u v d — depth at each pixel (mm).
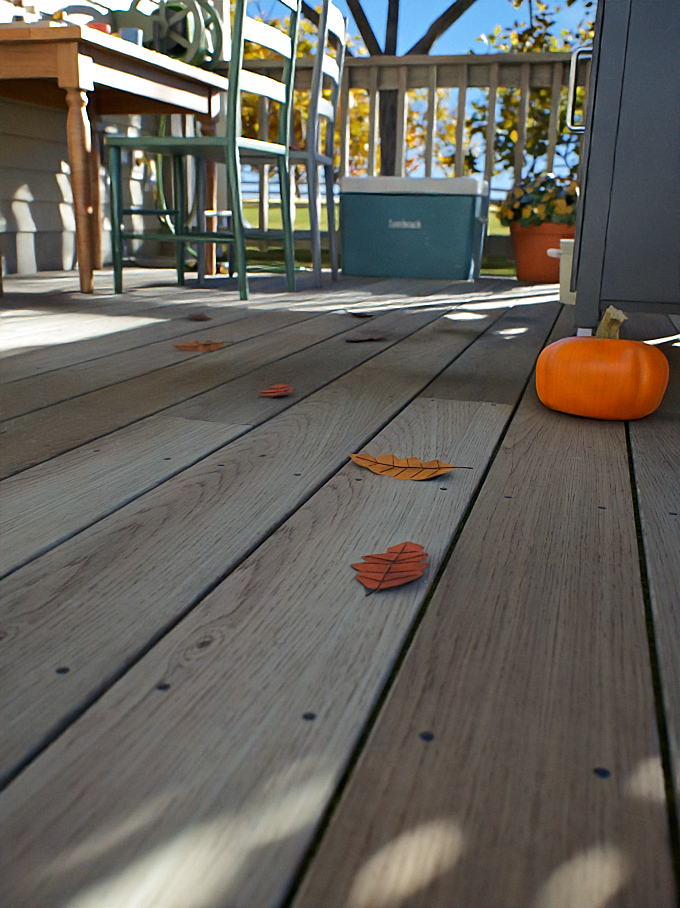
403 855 352
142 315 2120
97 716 443
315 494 802
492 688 478
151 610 561
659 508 786
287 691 470
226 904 325
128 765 404
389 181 3504
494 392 1290
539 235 3482
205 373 1382
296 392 1254
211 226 3421
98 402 1157
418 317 2221
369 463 887
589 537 709
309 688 474
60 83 2474
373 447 968
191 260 3923
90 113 3423
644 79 1371
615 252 1449
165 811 374
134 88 2761
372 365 1495
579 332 1500
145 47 3835
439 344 1760
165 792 386
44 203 3413
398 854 352
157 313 2168
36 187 3346
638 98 1380
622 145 1404
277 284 3146
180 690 468
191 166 4582
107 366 1422
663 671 502
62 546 663
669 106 1371
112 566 628
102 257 3842
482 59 3673
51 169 3417
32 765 402
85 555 647
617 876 343
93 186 3511
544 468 903
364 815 374
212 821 368
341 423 1075
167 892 330
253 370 1429
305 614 561
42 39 2418
